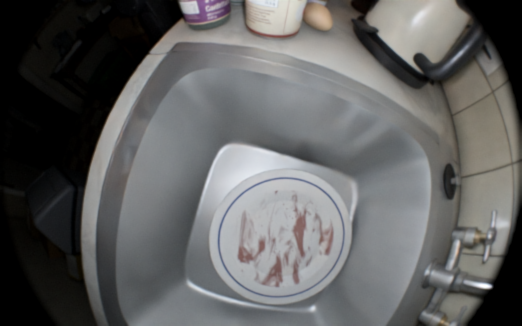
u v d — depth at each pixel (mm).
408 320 82
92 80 941
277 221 264
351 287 193
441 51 78
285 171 266
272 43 160
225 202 252
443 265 83
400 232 157
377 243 192
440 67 75
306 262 250
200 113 204
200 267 243
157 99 135
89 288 83
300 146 260
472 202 93
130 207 124
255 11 125
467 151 123
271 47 158
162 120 146
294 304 231
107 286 89
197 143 230
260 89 167
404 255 133
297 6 114
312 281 231
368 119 153
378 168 226
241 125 250
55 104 1136
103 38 892
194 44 153
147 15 319
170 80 140
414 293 96
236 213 254
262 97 180
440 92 179
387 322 88
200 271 241
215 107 209
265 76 147
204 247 252
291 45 161
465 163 127
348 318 154
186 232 243
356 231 246
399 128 141
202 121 218
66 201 310
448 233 113
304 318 203
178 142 187
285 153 285
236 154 288
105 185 115
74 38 466
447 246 112
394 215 181
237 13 177
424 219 124
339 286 217
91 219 109
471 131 109
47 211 194
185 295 202
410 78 147
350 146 219
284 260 250
